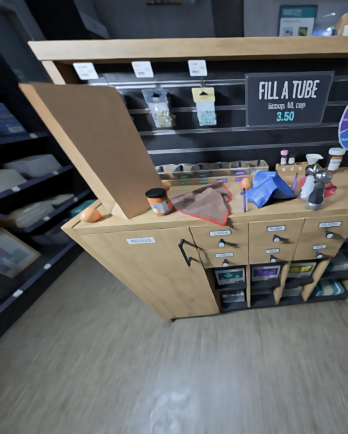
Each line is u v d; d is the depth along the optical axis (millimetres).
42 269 1351
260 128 720
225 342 1043
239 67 572
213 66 565
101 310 1233
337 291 1126
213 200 586
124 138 471
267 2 2009
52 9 1871
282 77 597
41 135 1496
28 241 1632
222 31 2195
